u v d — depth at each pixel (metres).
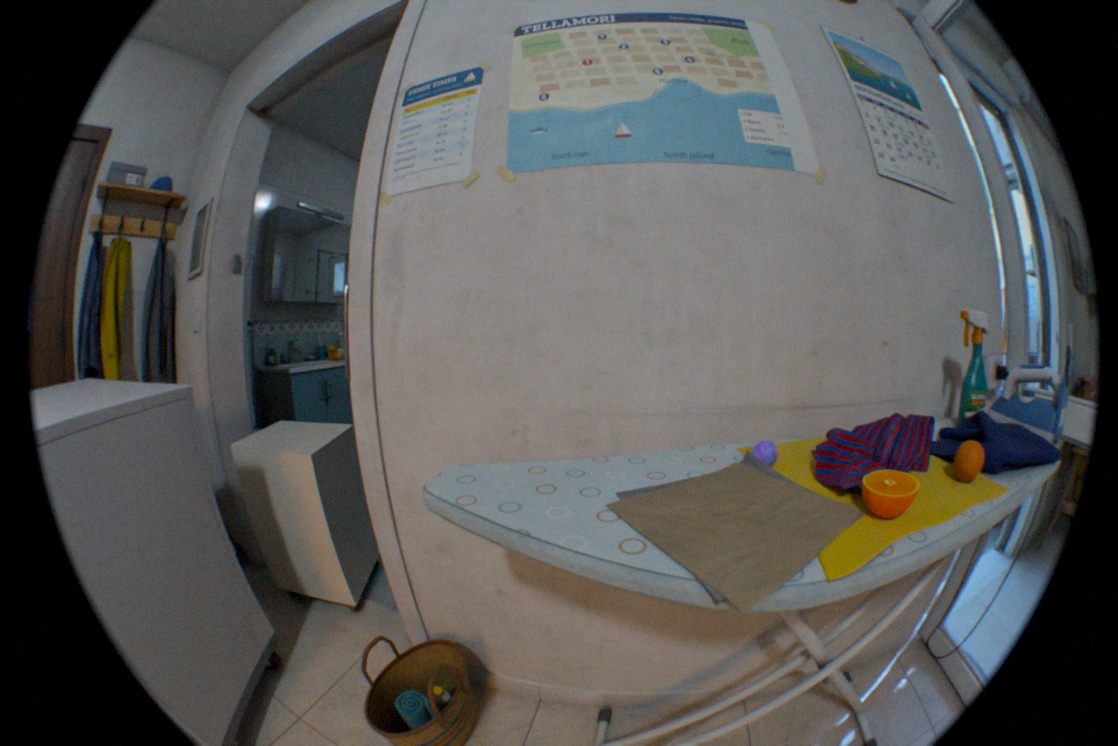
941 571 0.411
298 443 0.948
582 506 0.345
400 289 0.657
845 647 0.491
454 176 0.620
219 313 0.940
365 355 0.673
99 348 0.439
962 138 0.332
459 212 0.623
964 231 0.385
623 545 0.269
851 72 0.419
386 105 0.637
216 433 0.902
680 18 0.501
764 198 0.514
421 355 0.655
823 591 0.162
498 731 0.527
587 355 0.593
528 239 0.600
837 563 0.179
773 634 0.542
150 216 0.742
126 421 0.250
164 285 0.887
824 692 0.436
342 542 0.960
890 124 0.413
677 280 0.556
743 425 0.547
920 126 0.382
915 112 0.379
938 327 0.435
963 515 0.142
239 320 1.054
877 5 0.321
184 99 0.664
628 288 0.573
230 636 0.352
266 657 0.447
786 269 0.516
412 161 0.637
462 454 0.651
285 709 0.334
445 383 0.648
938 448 0.290
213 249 0.867
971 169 0.341
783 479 0.348
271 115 0.969
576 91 0.562
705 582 0.204
